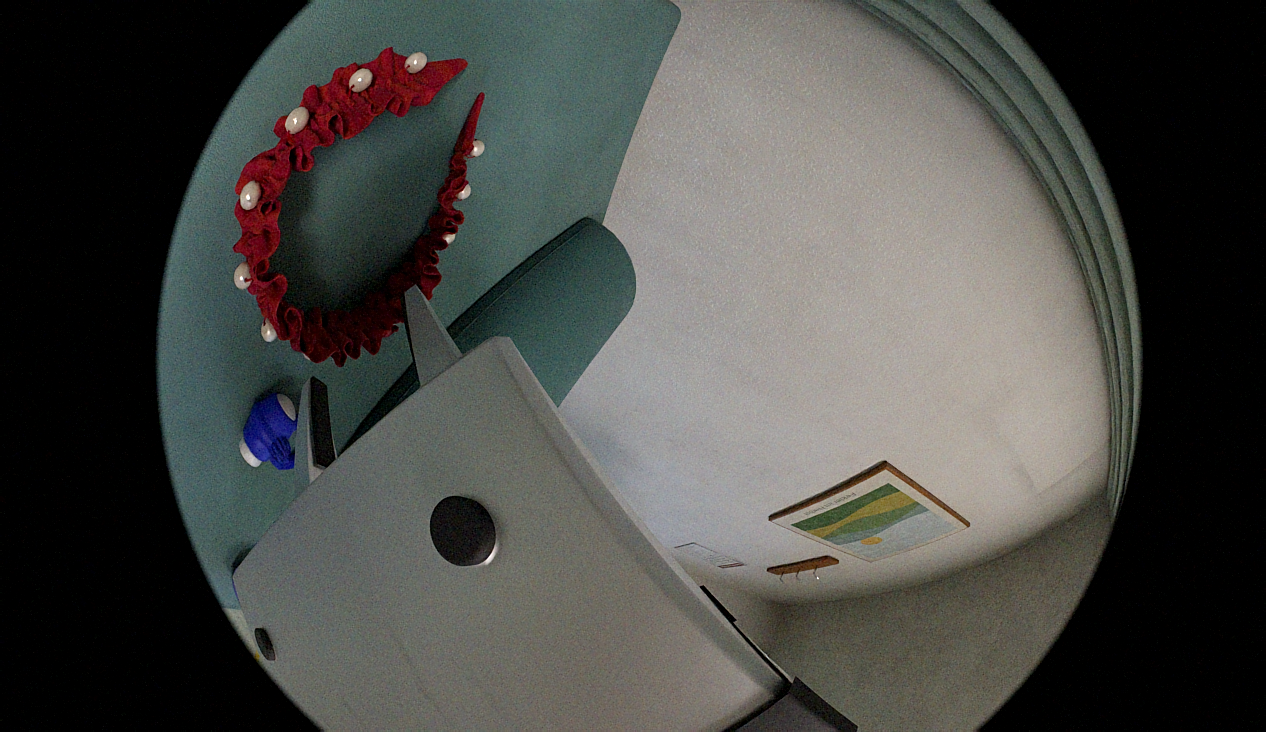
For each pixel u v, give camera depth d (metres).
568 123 0.212
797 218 0.367
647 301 0.560
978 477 0.454
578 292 0.313
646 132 0.365
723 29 0.229
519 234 0.259
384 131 0.083
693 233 0.445
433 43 0.068
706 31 0.238
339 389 0.133
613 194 0.448
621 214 0.467
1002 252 0.227
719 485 0.873
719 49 0.252
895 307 0.373
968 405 0.386
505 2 0.076
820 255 0.385
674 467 0.898
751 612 1.727
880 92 0.206
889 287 0.361
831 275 0.395
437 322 0.062
